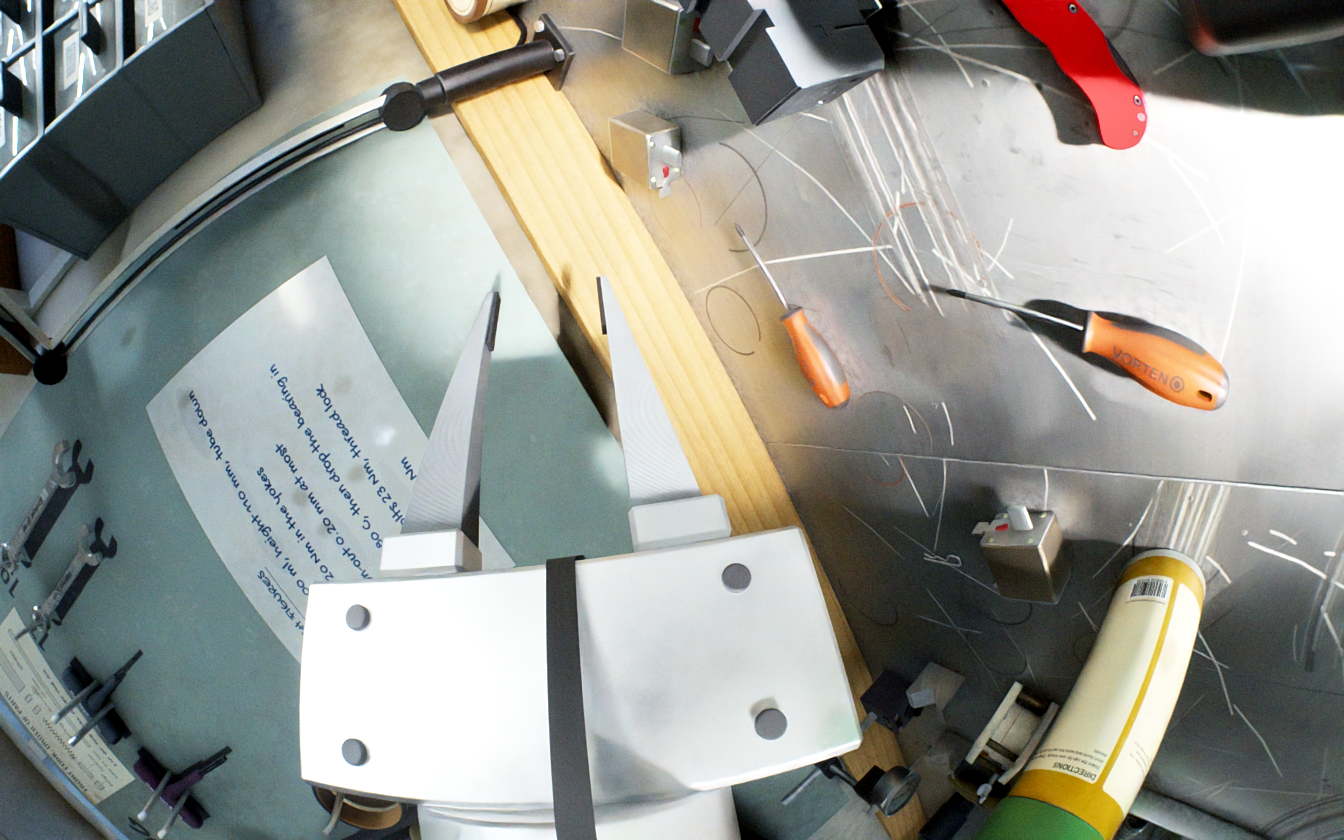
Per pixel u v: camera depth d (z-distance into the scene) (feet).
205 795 0.653
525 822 0.167
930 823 1.527
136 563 0.671
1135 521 0.475
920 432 0.867
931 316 0.696
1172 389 0.307
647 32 0.665
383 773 0.200
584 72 1.026
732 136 0.813
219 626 0.800
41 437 0.453
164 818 0.508
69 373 0.526
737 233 0.993
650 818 0.178
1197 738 0.313
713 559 0.294
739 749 0.221
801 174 0.745
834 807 1.776
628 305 1.276
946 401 0.766
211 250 0.776
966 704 1.201
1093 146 0.305
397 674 0.241
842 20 0.380
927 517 0.978
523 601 0.276
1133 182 0.281
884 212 0.655
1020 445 0.657
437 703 0.233
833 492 1.281
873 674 1.750
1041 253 0.462
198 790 0.642
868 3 0.373
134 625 0.639
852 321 0.866
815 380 0.945
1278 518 0.184
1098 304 0.418
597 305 1.240
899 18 0.403
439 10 0.972
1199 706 0.324
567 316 1.315
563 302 1.309
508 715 0.232
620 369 0.471
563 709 0.213
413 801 0.194
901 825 2.171
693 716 0.234
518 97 1.112
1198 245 0.231
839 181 0.689
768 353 1.174
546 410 1.183
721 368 1.402
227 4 0.473
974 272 0.578
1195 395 0.275
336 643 0.249
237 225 0.805
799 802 1.657
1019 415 0.633
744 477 1.447
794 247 0.878
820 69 0.400
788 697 0.238
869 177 0.635
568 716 0.210
